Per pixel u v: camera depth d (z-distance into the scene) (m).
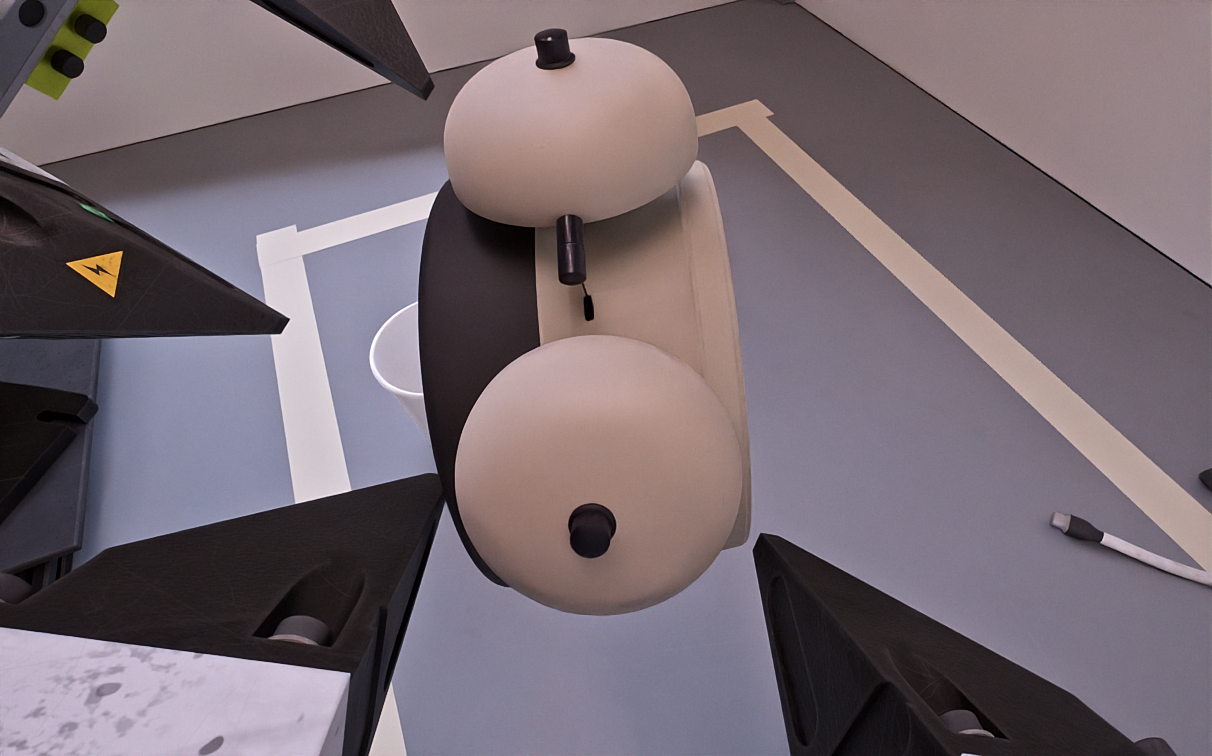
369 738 0.086
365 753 0.085
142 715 0.052
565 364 0.092
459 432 0.113
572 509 0.090
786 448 0.431
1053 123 0.583
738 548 0.389
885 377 0.465
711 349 0.113
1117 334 0.483
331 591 0.079
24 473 0.396
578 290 0.117
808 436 0.437
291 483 0.427
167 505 0.420
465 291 0.114
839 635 0.098
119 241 0.128
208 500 0.421
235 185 0.638
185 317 0.134
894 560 0.382
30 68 0.150
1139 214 0.541
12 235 0.122
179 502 0.421
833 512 0.402
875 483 0.413
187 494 0.425
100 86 0.644
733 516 0.098
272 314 0.141
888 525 0.395
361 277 0.549
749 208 0.589
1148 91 0.504
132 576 0.069
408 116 0.707
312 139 0.685
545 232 0.118
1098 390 0.452
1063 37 0.549
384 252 0.568
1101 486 0.407
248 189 0.633
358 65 0.727
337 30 0.136
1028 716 0.084
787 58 0.759
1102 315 0.495
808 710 0.103
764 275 0.535
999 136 0.639
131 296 0.130
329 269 0.557
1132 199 0.542
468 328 0.113
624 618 0.366
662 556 0.094
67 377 0.456
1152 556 0.370
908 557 0.383
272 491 0.424
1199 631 0.352
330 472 0.431
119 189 0.640
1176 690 0.334
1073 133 0.569
